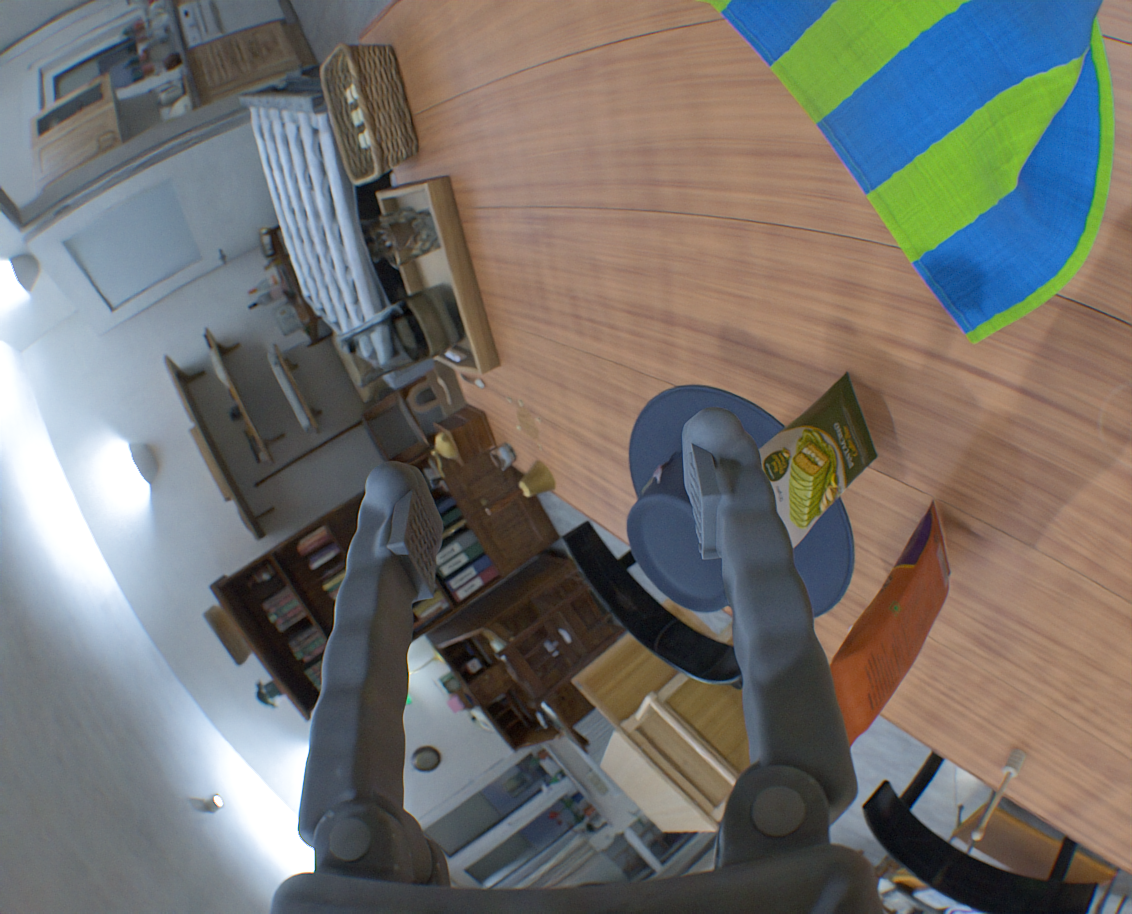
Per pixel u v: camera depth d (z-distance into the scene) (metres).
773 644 0.099
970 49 0.160
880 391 0.352
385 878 0.067
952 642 0.396
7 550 1.300
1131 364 0.179
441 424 1.055
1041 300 0.215
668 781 1.120
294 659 2.809
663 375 0.552
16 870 0.485
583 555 1.069
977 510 0.323
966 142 0.200
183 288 2.559
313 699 2.682
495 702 3.273
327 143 1.021
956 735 0.434
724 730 1.217
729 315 0.435
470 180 0.628
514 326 0.755
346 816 0.077
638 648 2.111
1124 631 0.232
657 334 0.524
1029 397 0.252
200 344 2.631
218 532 2.669
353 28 1.934
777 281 0.375
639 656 2.088
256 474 2.803
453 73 0.517
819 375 0.392
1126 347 0.178
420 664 3.230
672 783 1.116
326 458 3.018
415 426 2.950
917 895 1.067
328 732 0.096
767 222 0.351
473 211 0.666
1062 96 0.132
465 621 3.154
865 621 0.293
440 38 0.491
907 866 0.628
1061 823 0.323
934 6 0.158
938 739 0.461
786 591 0.109
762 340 0.421
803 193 0.313
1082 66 0.115
